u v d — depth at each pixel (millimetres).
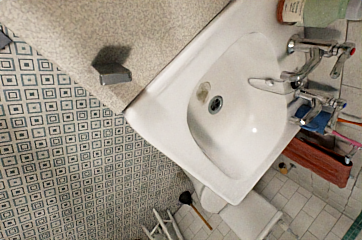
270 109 677
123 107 300
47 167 1094
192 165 449
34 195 1117
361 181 853
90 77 256
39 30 208
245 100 698
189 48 315
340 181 814
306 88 588
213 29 323
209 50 343
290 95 591
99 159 1263
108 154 1286
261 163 679
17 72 854
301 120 542
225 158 710
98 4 228
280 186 1680
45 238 1273
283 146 719
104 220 1504
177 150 401
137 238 1837
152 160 1533
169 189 1805
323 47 415
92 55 247
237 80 630
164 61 308
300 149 864
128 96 297
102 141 1223
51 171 1116
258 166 676
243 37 463
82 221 1388
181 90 345
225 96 635
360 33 399
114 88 280
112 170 1356
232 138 740
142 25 266
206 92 579
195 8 300
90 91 263
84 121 1109
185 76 337
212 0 311
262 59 512
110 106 288
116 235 1653
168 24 287
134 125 312
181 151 410
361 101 528
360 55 434
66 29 221
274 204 1625
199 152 448
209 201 1367
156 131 350
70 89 1001
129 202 1579
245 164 692
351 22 396
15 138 950
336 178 816
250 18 368
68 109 1035
